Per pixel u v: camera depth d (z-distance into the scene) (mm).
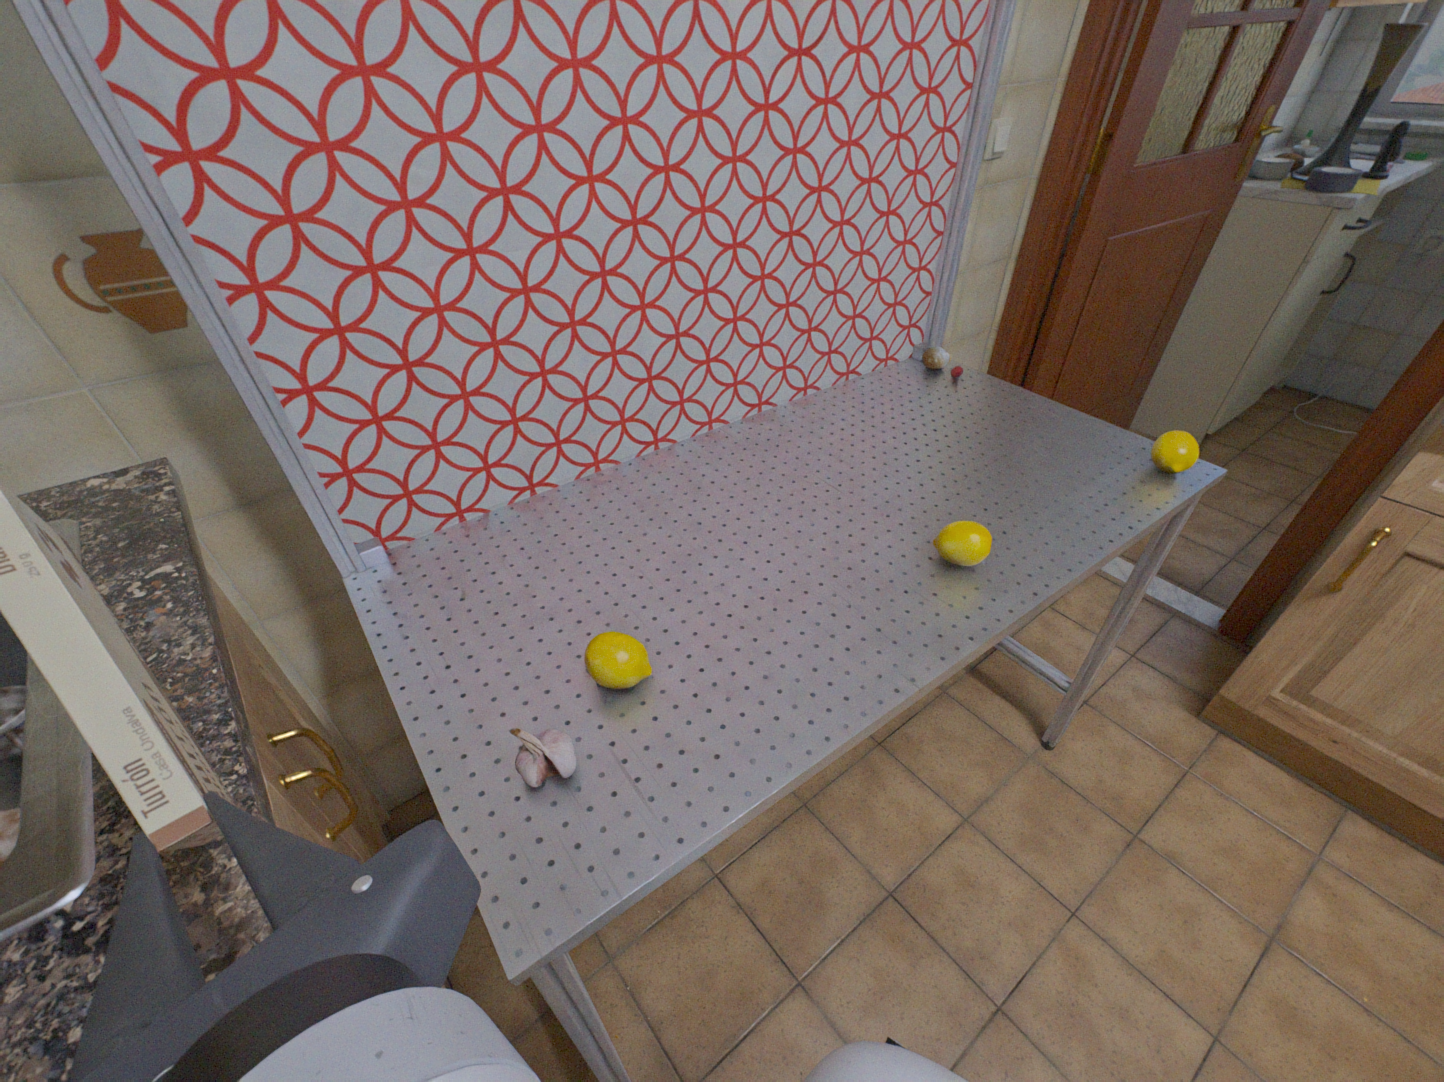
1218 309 2296
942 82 1025
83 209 691
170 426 827
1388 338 2671
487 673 713
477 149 698
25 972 388
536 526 918
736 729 656
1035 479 1000
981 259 1751
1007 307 1882
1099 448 1069
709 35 779
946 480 999
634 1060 1079
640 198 833
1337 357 2809
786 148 921
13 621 270
